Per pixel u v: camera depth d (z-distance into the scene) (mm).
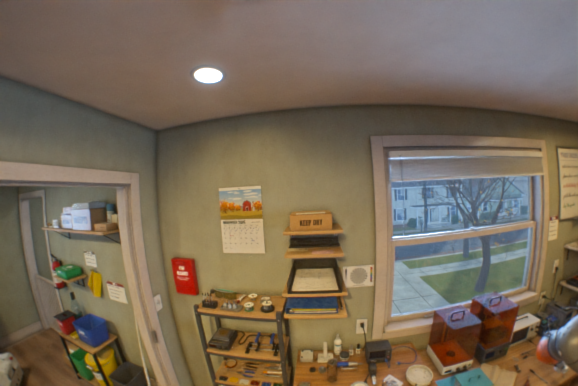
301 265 1224
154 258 1255
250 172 1262
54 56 384
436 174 1135
